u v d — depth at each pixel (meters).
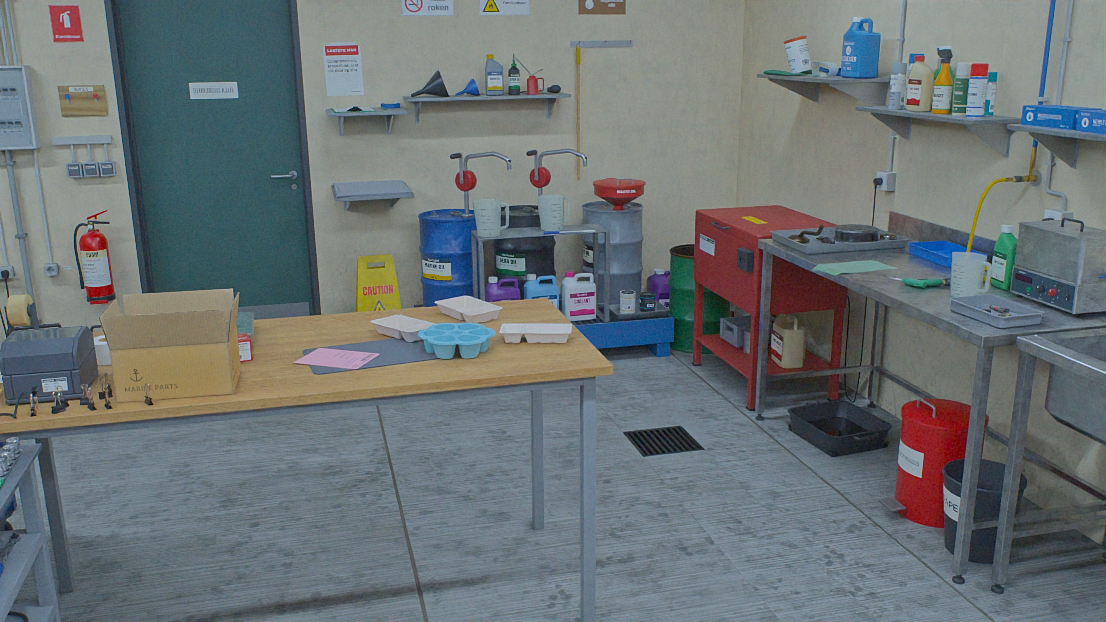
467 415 4.889
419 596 3.320
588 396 2.896
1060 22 3.583
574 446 4.506
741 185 6.312
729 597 3.283
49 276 5.489
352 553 3.590
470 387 2.753
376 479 4.191
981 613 3.177
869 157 4.860
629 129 6.095
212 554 3.594
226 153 5.688
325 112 5.621
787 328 4.969
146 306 2.740
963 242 4.190
